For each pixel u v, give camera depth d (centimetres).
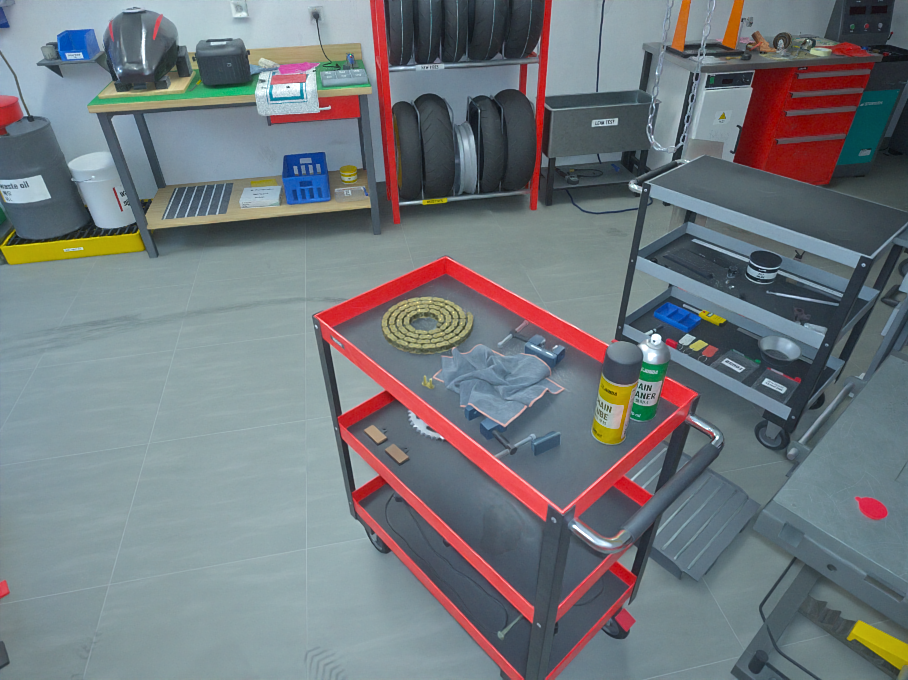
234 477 215.7
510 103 354.7
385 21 313.0
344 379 258.5
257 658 164.6
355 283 321.5
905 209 388.6
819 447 133.5
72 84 340.6
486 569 125.2
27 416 241.9
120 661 164.2
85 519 201.7
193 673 161.5
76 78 339.3
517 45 326.1
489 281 150.0
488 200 405.4
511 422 117.0
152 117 359.5
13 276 331.0
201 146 375.1
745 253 237.5
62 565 187.9
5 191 323.0
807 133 385.5
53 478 216.0
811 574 179.3
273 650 166.3
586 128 370.3
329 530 197.5
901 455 131.3
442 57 332.9
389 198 405.9
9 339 284.0
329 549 191.8
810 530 116.4
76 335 286.1
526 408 120.1
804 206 194.5
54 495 209.9
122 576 184.7
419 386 125.7
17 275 331.9
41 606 177.1
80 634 170.3
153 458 223.3
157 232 372.2
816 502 121.5
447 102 361.4
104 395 251.6
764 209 192.9
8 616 174.7
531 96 399.5
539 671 126.5
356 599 178.1
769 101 378.6
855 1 387.6
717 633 168.9
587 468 107.5
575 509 97.2
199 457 223.5
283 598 178.6
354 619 173.2
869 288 208.6
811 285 218.9
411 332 138.4
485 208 395.3
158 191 373.6
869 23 394.3
